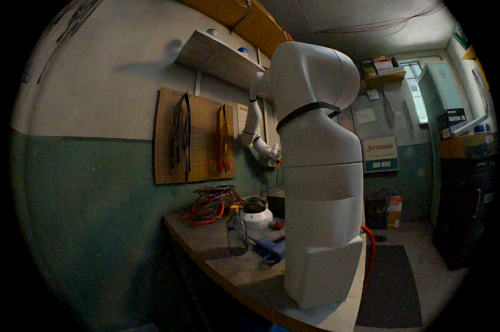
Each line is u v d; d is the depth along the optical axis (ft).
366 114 5.214
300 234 0.376
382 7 1.600
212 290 1.668
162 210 1.433
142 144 1.333
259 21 2.391
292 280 0.380
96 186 0.863
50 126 0.402
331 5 2.427
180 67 1.719
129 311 0.604
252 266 0.621
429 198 2.838
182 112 1.714
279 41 3.098
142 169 1.314
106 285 0.578
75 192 0.648
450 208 1.104
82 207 0.686
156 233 1.310
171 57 1.587
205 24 2.044
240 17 2.240
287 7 2.878
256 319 0.989
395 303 0.798
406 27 1.754
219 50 1.577
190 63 1.742
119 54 0.975
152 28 1.250
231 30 2.577
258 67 2.053
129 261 0.943
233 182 2.369
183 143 1.591
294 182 0.408
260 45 3.274
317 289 0.302
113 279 0.689
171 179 1.541
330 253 0.311
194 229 1.113
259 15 2.202
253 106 1.903
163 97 1.500
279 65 0.414
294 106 0.377
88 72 0.700
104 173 0.955
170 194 1.547
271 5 2.842
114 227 0.936
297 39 4.434
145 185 1.320
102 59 0.805
